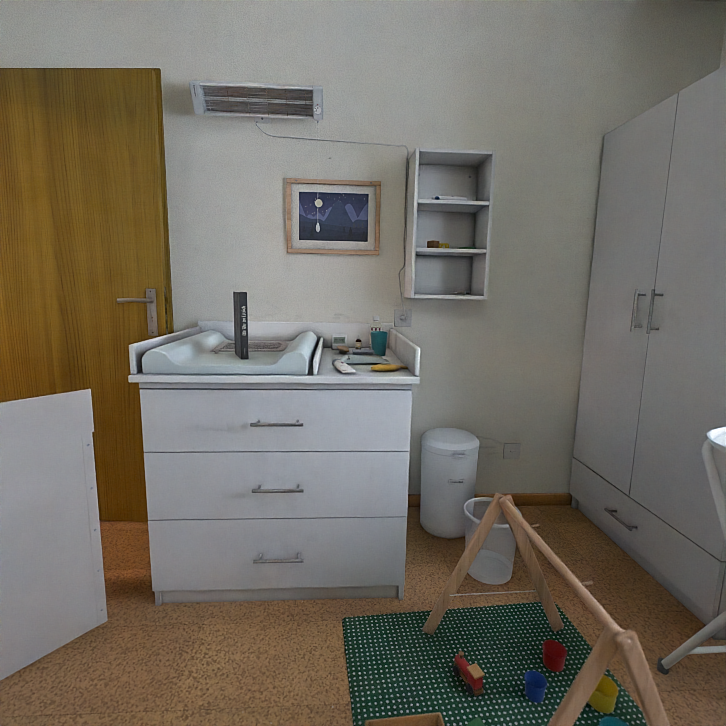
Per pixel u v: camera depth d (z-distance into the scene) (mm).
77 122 1778
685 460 1517
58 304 1900
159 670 1269
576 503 2265
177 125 1914
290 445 1440
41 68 1776
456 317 2122
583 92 1991
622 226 1864
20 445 1190
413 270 1875
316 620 1471
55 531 1289
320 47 1898
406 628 1436
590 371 2089
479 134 1994
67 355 1935
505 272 2101
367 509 1492
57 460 1273
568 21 1940
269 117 1853
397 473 1478
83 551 1359
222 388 1417
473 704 1176
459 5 1904
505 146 2009
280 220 2002
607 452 1953
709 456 1109
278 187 1979
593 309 2069
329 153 1969
